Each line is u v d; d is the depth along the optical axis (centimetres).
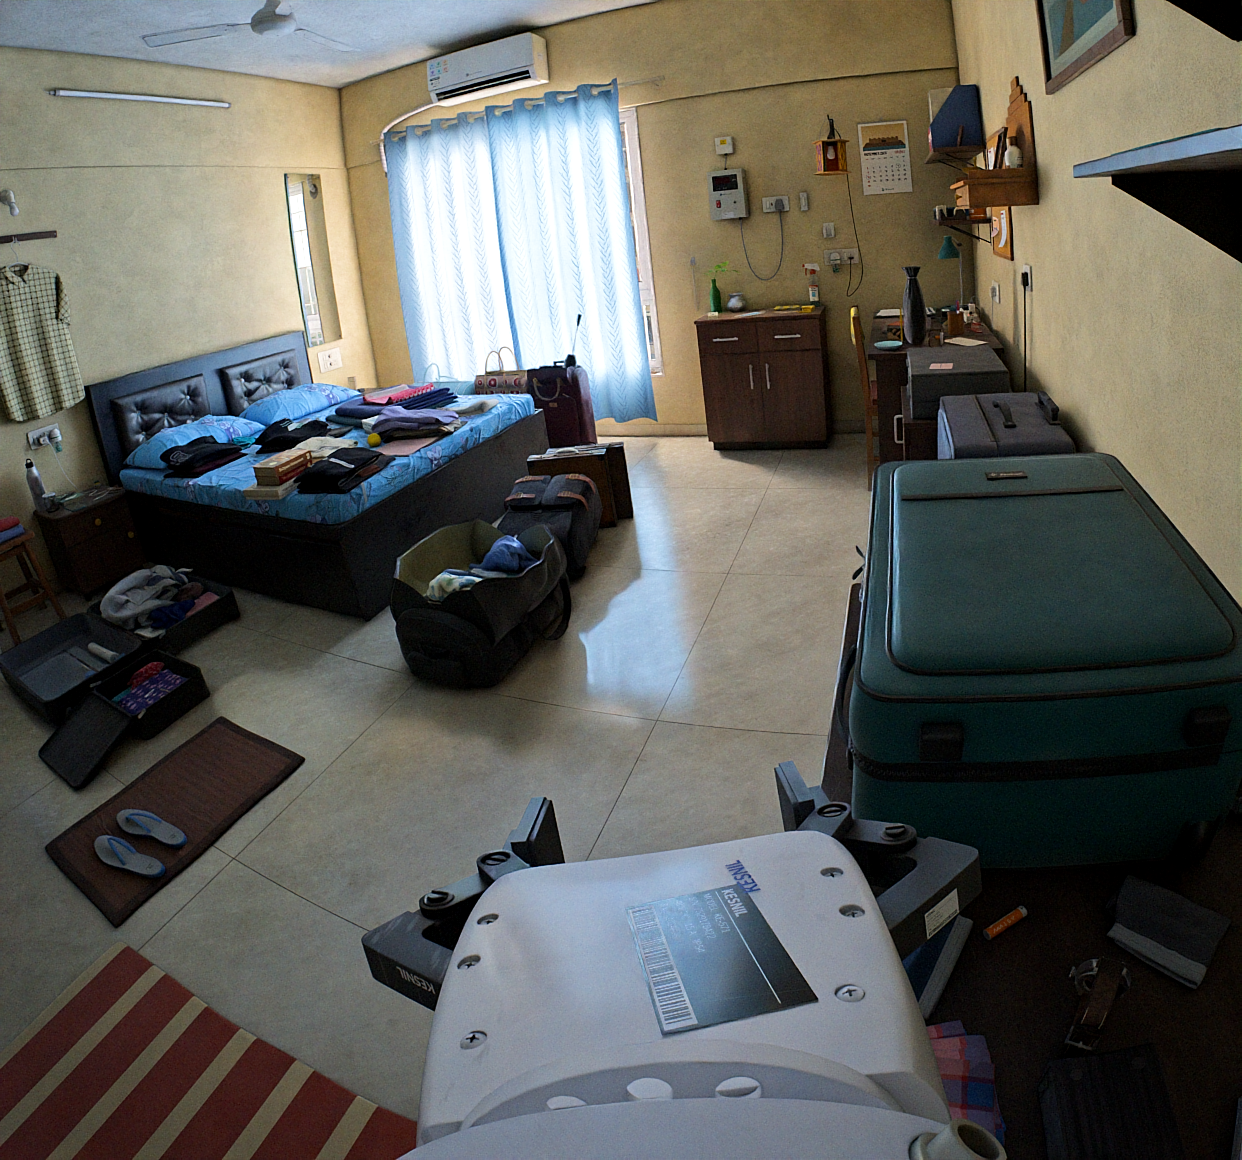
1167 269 97.7
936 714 44.7
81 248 248.2
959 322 282.1
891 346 263.2
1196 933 33.1
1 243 203.5
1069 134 148.1
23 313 213.7
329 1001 76.5
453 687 181.4
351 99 433.1
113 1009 57.6
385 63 400.4
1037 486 76.5
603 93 383.4
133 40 246.2
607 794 138.7
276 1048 63.2
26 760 116.2
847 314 385.0
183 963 74.8
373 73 416.6
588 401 400.4
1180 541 59.4
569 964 9.5
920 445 213.1
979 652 47.6
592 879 13.3
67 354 236.2
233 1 245.9
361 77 419.4
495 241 421.8
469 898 14.2
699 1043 6.2
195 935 82.5
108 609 179.9
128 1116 38.6
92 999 57.4
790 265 387.0
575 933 10.7
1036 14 154.4
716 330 369.5
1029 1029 31.4
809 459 360.5
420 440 278.9
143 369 285.4
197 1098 47.8
